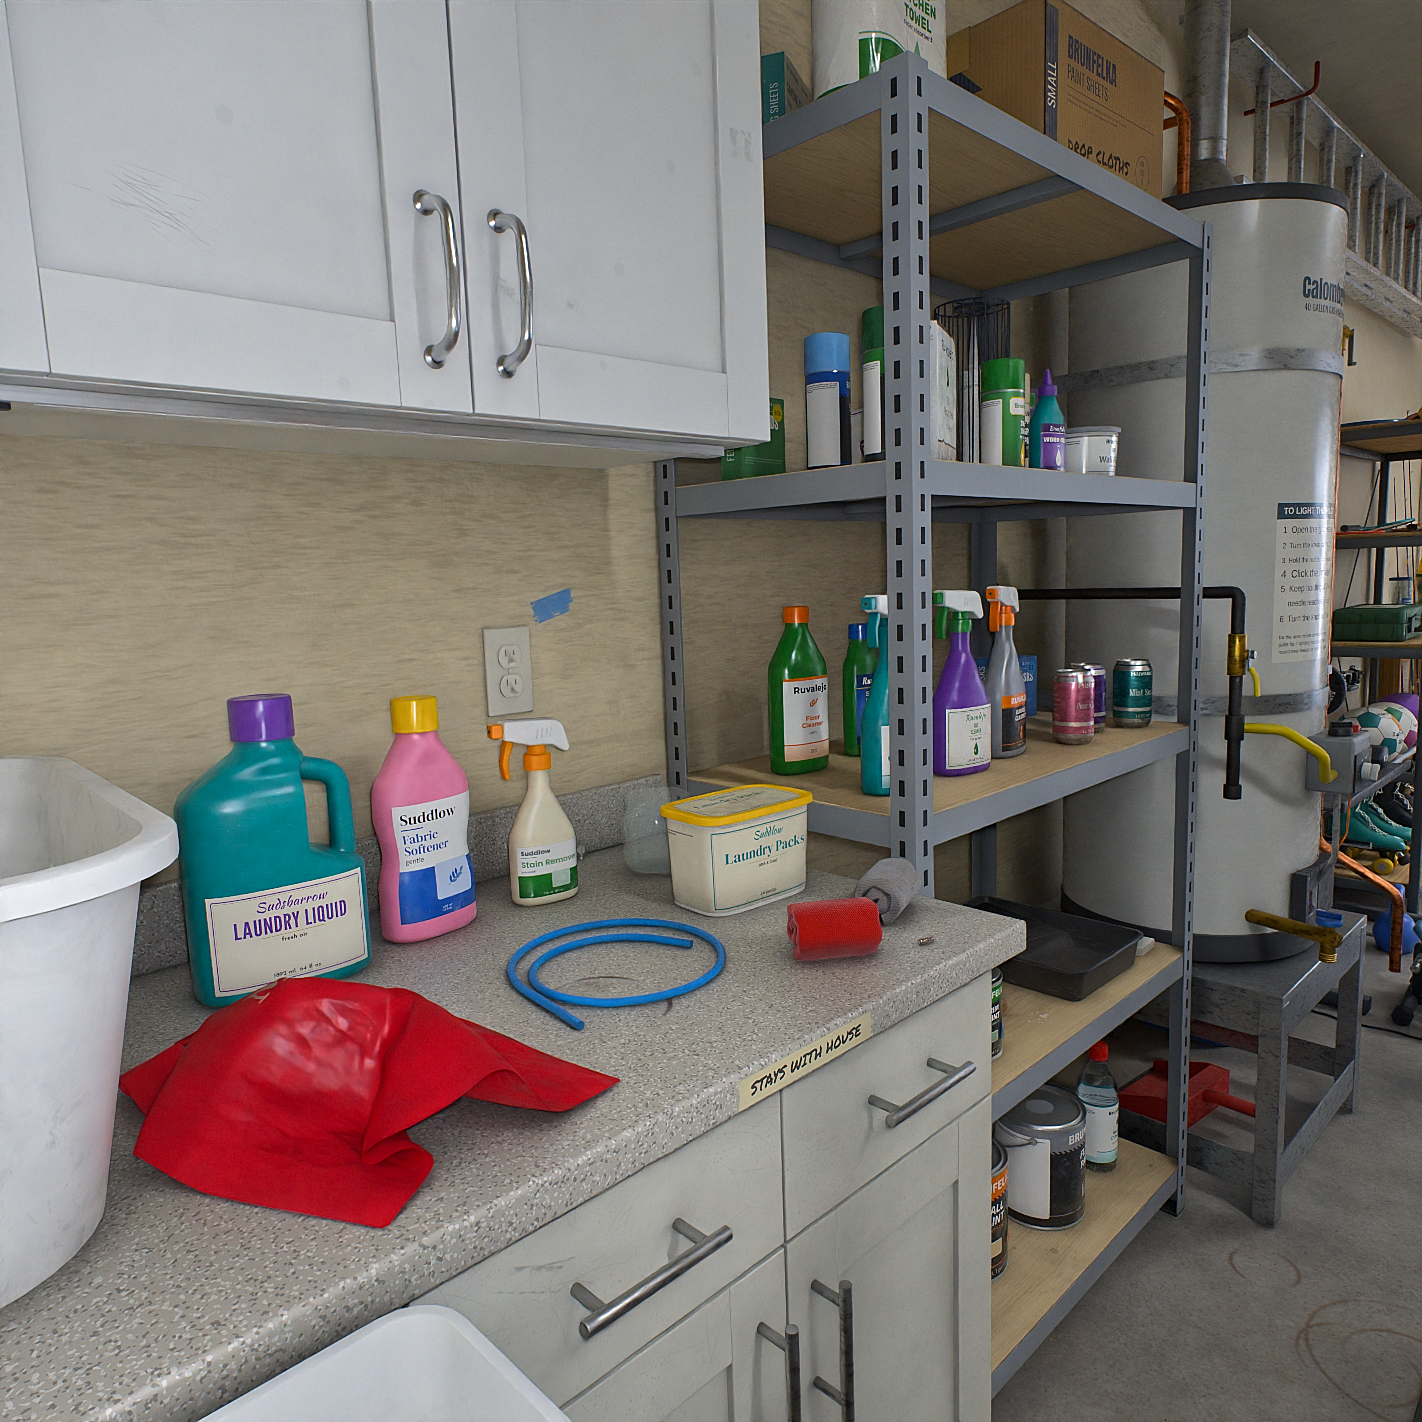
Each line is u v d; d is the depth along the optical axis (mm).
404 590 1214
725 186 1102
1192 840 1846
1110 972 1745
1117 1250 1742
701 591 1560
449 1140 702
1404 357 4471
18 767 872
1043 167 1401
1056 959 1851
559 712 1387
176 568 1036
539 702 1363
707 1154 815
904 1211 1028
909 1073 1016
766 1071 802
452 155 874
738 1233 849
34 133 671
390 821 1064
